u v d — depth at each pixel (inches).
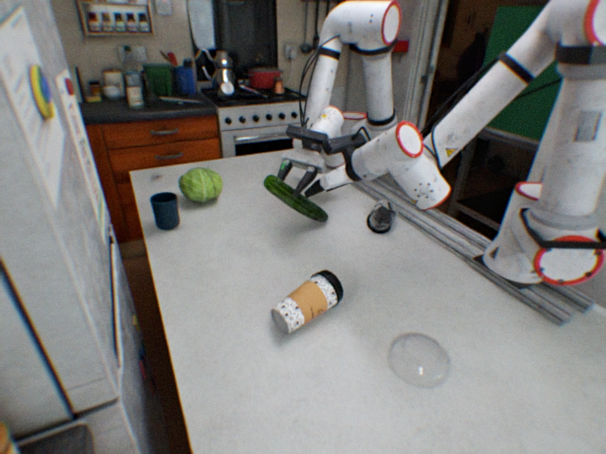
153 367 62.70
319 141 39.57
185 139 80.62
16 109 11.88
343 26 43.26
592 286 63.01
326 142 32.48
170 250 40.52
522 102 79.67
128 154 76.85
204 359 27.84
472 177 142.31
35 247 13.99
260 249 41.11
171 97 87.73
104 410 19.27
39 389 16.89
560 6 23.50
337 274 37.44
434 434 23.21
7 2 13.98
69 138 21.71
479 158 154.48
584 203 25.77
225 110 80.75
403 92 94.24
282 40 101.82
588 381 26.92
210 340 29.48
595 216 26.32
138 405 26.11
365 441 22.73
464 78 148.79
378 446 22.48
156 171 60.59
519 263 34.30
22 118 12.35
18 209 13.14
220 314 32.06
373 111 50.54
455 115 30.71
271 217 47.69
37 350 16.04
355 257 40.17
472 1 143.52
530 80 28.14
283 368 27.30
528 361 28.39
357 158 31.51
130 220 83.61
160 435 38.45
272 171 61.79
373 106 49.90
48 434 17.40
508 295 35.18
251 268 37.98
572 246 26.73
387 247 42.08
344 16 42.77
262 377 26.58
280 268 38.10
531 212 28.66
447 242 41.60
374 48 43.17
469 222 110.46
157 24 87.23
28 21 17.22
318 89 46.87
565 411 24.80
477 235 42.73
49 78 19.46
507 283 35.84
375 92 48.08
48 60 20.41
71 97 26.68
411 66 89.96
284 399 25.09
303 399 25.12
